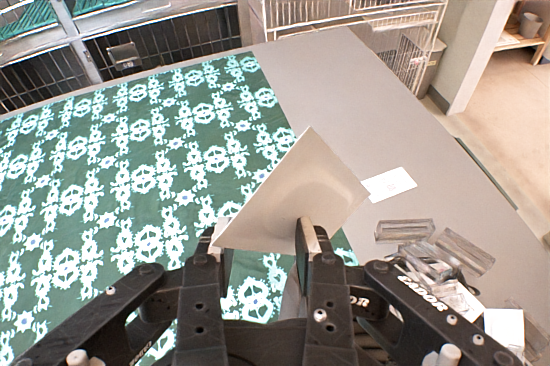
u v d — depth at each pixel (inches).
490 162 65.97
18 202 27.81
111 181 28.60
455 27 64.02
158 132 32.14
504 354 2.78
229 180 27.83
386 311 4.38
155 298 4.17
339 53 38.96
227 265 5.24
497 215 24.13
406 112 31.82
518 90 80.40
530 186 61.56
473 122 73.57
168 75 38.27
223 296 5.09
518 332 16.70
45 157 31.18
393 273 4.25
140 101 35.51
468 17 59.64
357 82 35.20
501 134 70.78
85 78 67.84
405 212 24.88
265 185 4.57
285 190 4.97
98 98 36.56
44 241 24.94
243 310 21.09
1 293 22.39
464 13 60.29
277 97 34.40
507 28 85.01
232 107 33.79
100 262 23.75
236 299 21.56
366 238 23.75
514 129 71.58
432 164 27.61
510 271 21.32
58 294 22.28
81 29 39.53
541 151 67.04
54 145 32.17
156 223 25.61
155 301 4.19
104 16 39.28
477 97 79.08
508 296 20.28
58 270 23.47
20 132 34.06
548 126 71.74
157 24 63.86
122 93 36.75
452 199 25.32
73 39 39.99
